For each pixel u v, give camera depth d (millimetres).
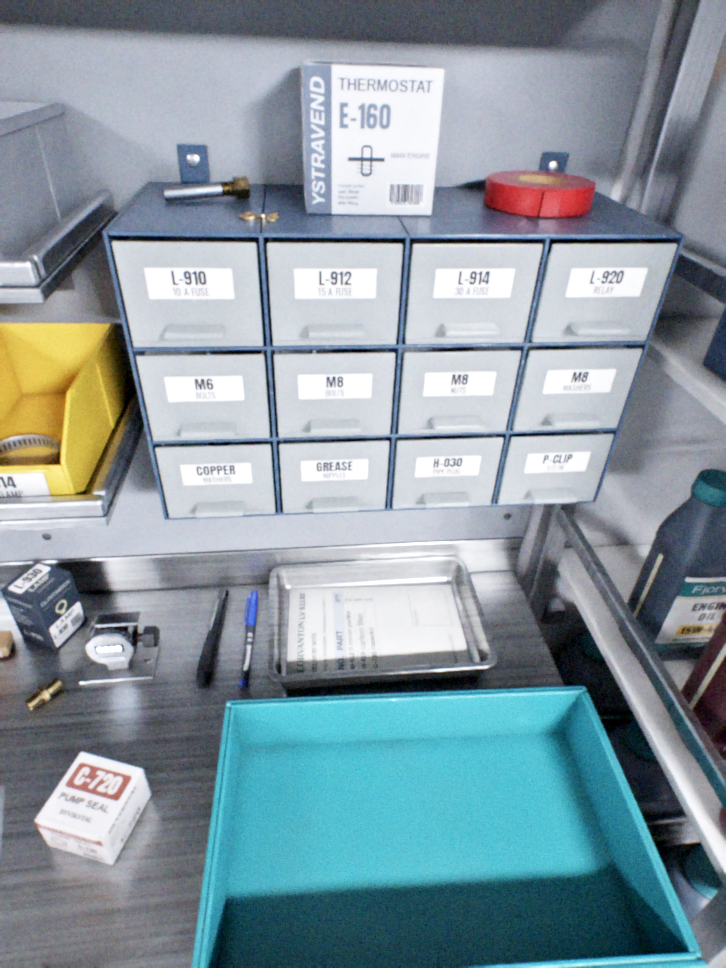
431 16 469
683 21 486
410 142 417
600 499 802
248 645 715
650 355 593
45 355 586
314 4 457
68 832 511
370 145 415
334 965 476
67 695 666
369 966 477
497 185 460
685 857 643
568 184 460
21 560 742
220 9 453
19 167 391
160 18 453
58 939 489
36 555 740
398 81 396
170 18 453
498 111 511
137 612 663
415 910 508
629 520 831
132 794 543
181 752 617
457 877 529
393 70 392
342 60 459
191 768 604
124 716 647
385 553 800
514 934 497
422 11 466
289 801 576
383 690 683
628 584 789
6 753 611
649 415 730
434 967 478
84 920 500
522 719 624
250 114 493
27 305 564
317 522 756
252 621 744
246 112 492
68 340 579
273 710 584
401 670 663
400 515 764
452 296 429
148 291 405
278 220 421
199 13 453
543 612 876
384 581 810
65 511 454
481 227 423
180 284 404
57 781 590
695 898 614
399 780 595
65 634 720
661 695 559
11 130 379
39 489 458
